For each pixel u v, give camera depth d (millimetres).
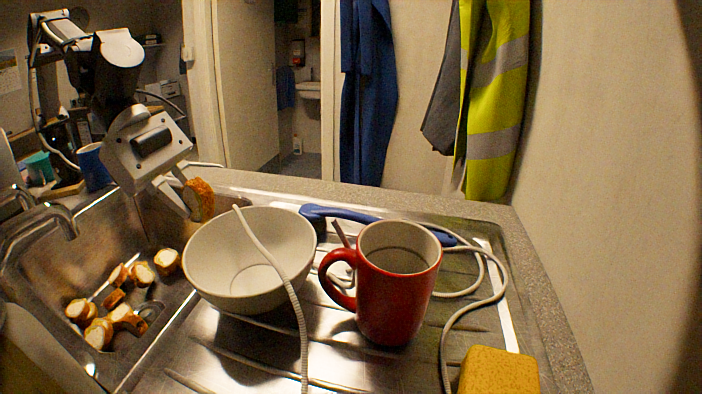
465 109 629
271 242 345
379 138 1524
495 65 477
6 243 136
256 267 332
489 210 484
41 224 177
